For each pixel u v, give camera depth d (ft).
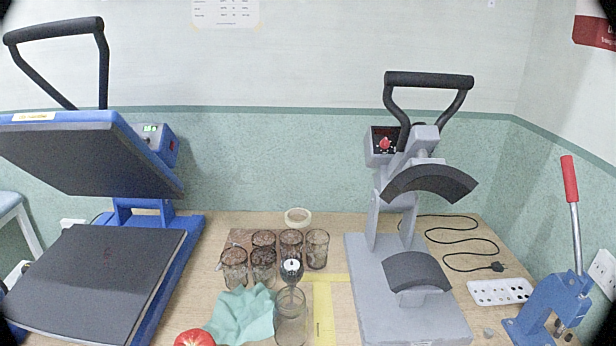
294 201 3.734
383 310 2.231
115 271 2.236
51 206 3.763
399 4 2.782
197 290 2.544
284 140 3.381
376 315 2.189
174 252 2.526
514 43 2.918
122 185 2.407
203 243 3.124
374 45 2.951
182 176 3.571
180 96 3.156
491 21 2.830
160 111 3.222
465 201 3.755
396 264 2.184
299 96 3.168
